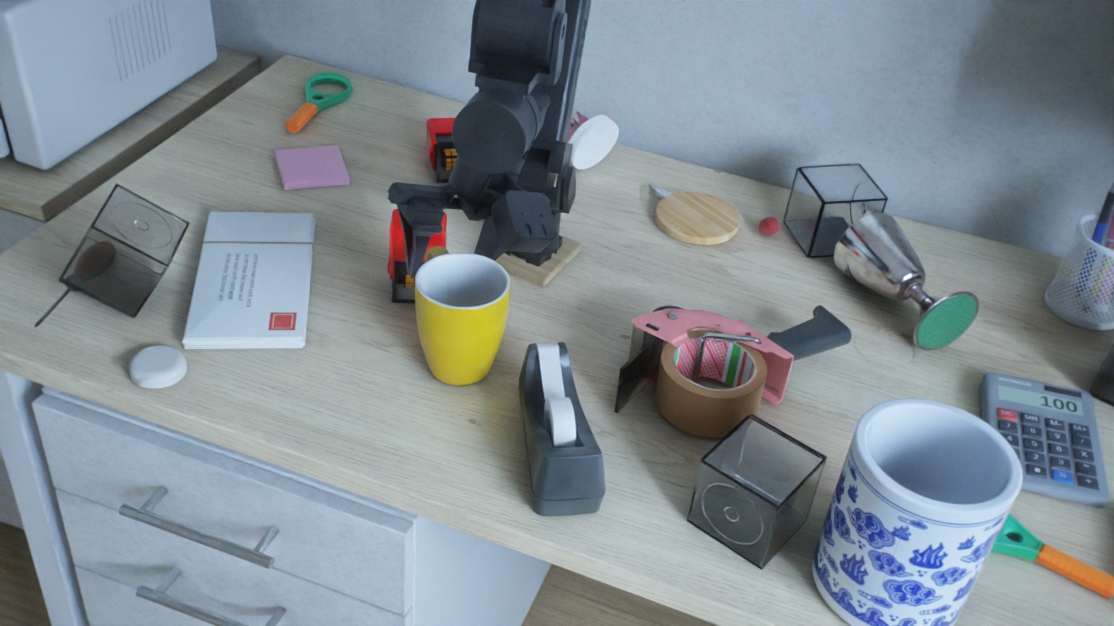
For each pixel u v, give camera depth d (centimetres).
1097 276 134.7
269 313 115.2
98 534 128.0
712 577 95.3
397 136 147.1
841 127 141.2
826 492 104.0
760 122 144.6
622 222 135.9
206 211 130.5
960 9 128.7
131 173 135.1
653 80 146.7
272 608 124.0
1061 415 112.3
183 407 105.8
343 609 119.2
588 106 152.3
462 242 130.0
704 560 96.6
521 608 171.2
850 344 121.1
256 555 112.1
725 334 109.9
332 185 136.7
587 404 110.5
